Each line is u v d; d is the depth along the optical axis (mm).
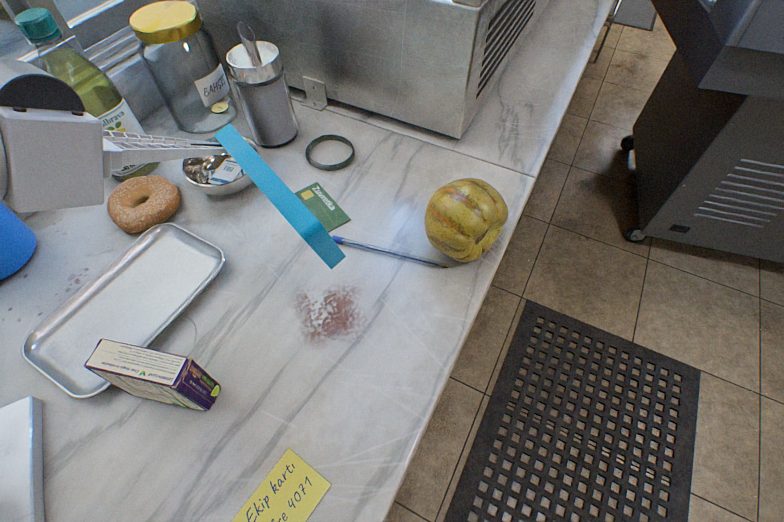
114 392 391
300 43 592
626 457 1178
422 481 1155
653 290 1515
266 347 418
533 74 708
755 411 1258
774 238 1380
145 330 425
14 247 456
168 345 420
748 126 1118
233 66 499
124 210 498
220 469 352
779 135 1112
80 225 514
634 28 2674
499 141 604
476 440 1215
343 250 489
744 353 1369
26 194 238
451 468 1174
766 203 1286
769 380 1314
